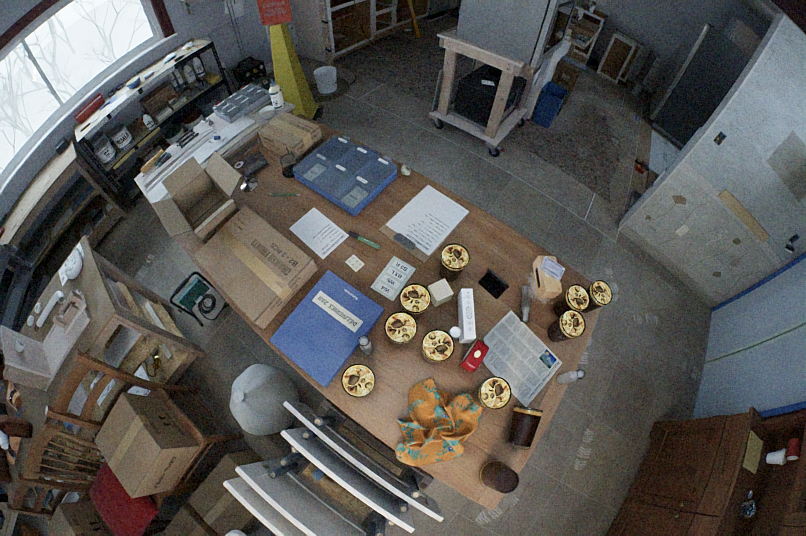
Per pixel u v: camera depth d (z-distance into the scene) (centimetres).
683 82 230.3
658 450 128.1
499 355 98.4
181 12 172.2
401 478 106.6
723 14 171.9
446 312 105.0
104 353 111.6
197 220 118.8
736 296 158.5
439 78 212.5
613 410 155.9
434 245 116.4
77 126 145.3
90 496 70.1
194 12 183.2
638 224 201.3
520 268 113.7
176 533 88.8
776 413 72.9
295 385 160.9
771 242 112.7
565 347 99.9
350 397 91.0
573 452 145.3
